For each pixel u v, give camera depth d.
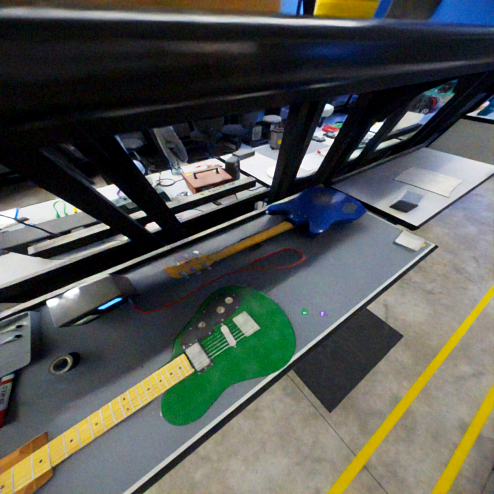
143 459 0.296
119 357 0.390
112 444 0.307
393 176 0.893
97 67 0.055
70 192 0.317
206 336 0.379
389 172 0.919
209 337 0.380
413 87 0.397
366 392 0.890
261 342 0.374
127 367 0.378
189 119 0.120
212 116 0.127
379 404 0.861
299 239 0.615
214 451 0.764
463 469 0.732
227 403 0.341
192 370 0.332
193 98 0.077
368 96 0.454
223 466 0.737
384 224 0.664
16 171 0.254
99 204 0.367
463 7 0.214
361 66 0.106
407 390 0.895
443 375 0.934
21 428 0.320
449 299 1.203
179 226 0.506
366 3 0.121
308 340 0.412
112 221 0.423
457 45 0.136
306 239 0.615
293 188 0.956
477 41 0.145
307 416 0.834
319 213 0.603
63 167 0.286
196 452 0.762
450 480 0.714
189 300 0.474
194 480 0.714
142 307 0.462
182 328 0.428
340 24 0.082
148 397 0.311
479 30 0.136
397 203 0.693
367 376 0.932
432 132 1.037
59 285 0.636
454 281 1.291
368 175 0.899
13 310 0.430
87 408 0.337
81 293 0.401
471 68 0.264
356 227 0.654
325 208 0.621
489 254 1.450
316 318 0.444
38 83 0.052
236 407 0.339
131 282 0.508
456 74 0.256
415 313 1.143
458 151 1.289
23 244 0.493
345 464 0.741
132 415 0.330
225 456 0.755
